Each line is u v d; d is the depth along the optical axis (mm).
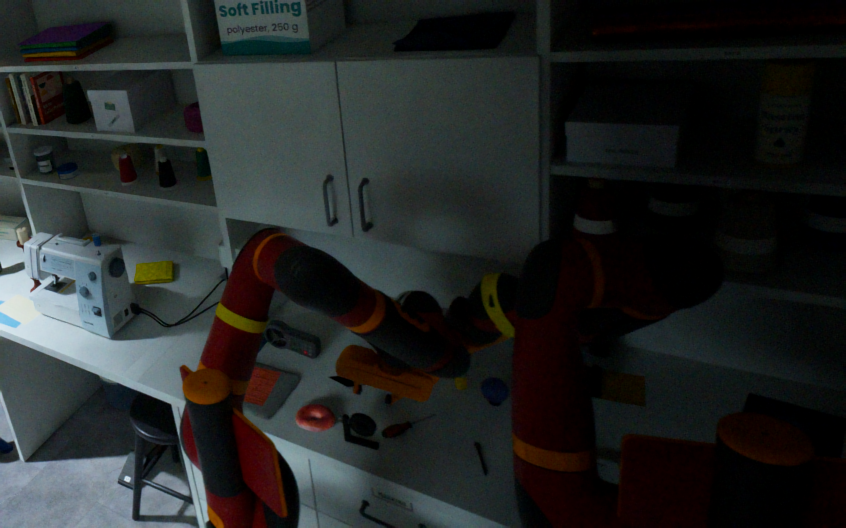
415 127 1632
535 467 1084
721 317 1635
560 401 1051
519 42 1494
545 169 1498
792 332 1556
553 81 1450
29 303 2741
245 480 1224
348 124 1744
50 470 2922
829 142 1310
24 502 2804
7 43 2731
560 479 1063
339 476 1742
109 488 2756
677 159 1383
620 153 1414
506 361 1859
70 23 2682
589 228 1521
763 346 1603
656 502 966
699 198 1570
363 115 1707
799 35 1192
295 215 1968
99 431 3052
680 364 1709
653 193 1531
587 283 1023
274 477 1123
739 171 1302
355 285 1243
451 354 1352
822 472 858
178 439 2304
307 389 1954
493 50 1492
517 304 1100
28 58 2570
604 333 1235
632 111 1424
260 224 2328
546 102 1444
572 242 1058
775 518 854
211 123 2035
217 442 1185
